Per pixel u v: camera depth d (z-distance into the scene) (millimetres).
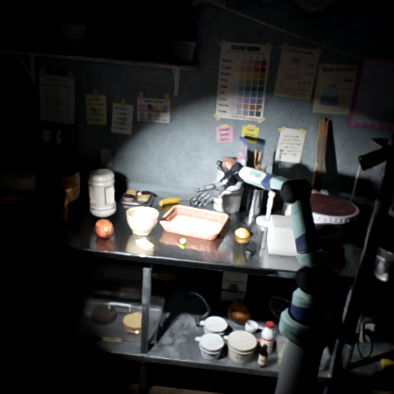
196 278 2986
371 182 2520
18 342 2263
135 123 2606
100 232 2023
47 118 2627
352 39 2343
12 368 2470
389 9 2276
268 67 2428
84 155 2707
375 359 2515
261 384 2516
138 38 2422
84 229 2166
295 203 1773
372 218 1551
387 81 2407
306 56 2391
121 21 2395
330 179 2649
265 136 2578
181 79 2489
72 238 2065
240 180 2106
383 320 2745
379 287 2465
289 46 2379
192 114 2560
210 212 2372
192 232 2171
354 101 2460
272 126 2552
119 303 2421
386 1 2263
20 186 2452
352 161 2596
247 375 2573
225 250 2082
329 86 2442
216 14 2346
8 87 2580
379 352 2576
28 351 2607
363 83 2420
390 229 2498
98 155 2700
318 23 2326
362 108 2472
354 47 2358
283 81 2450
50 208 2374
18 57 2340
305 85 2449
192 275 2979
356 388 2549
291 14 2319
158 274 2655
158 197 2668
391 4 2266
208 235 2150
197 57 2437
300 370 1870
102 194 2140
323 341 1739
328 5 2284
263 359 2205
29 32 2256
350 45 2355
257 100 2501
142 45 2434
